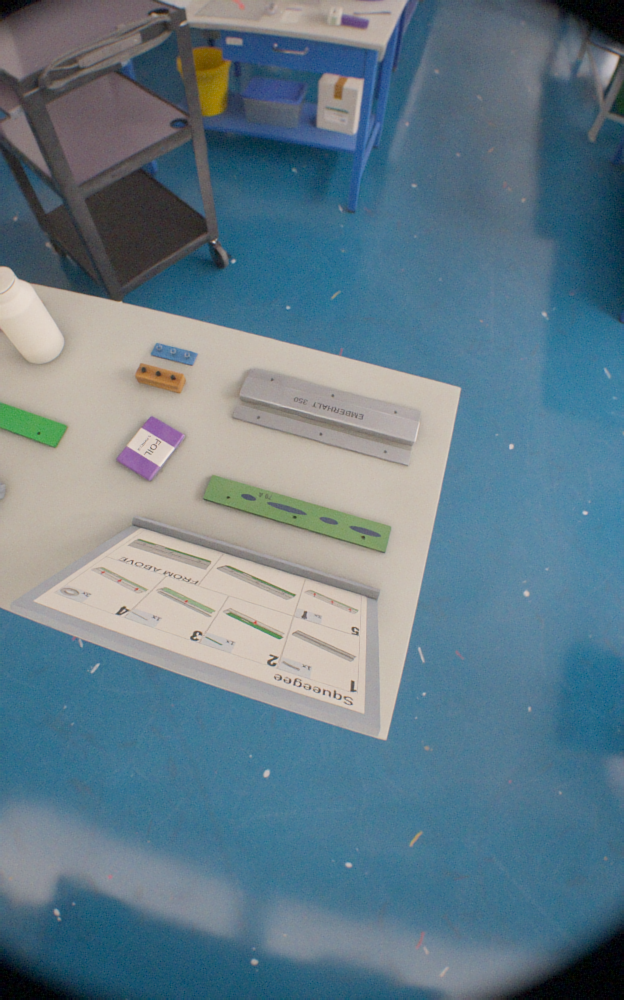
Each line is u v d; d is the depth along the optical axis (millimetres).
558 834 1406
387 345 2056
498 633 1639
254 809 1450
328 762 1499
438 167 2481
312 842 1415
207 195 1865
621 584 1693
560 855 1382
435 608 1670
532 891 1346
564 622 1649
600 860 1368
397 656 803
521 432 1911
